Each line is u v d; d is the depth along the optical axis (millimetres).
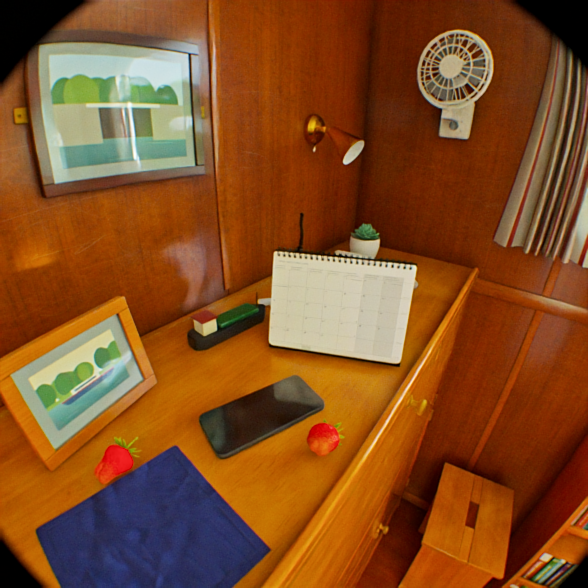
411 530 1358
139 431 379
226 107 559
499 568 834
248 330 586
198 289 639
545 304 862
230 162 608
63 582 223
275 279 499
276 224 778
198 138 518
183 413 409
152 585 236
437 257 1006
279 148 705
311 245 937
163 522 285
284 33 605
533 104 710
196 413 410
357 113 925
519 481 1107
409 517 1412
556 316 859
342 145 718
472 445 1175
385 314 479
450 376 1130
